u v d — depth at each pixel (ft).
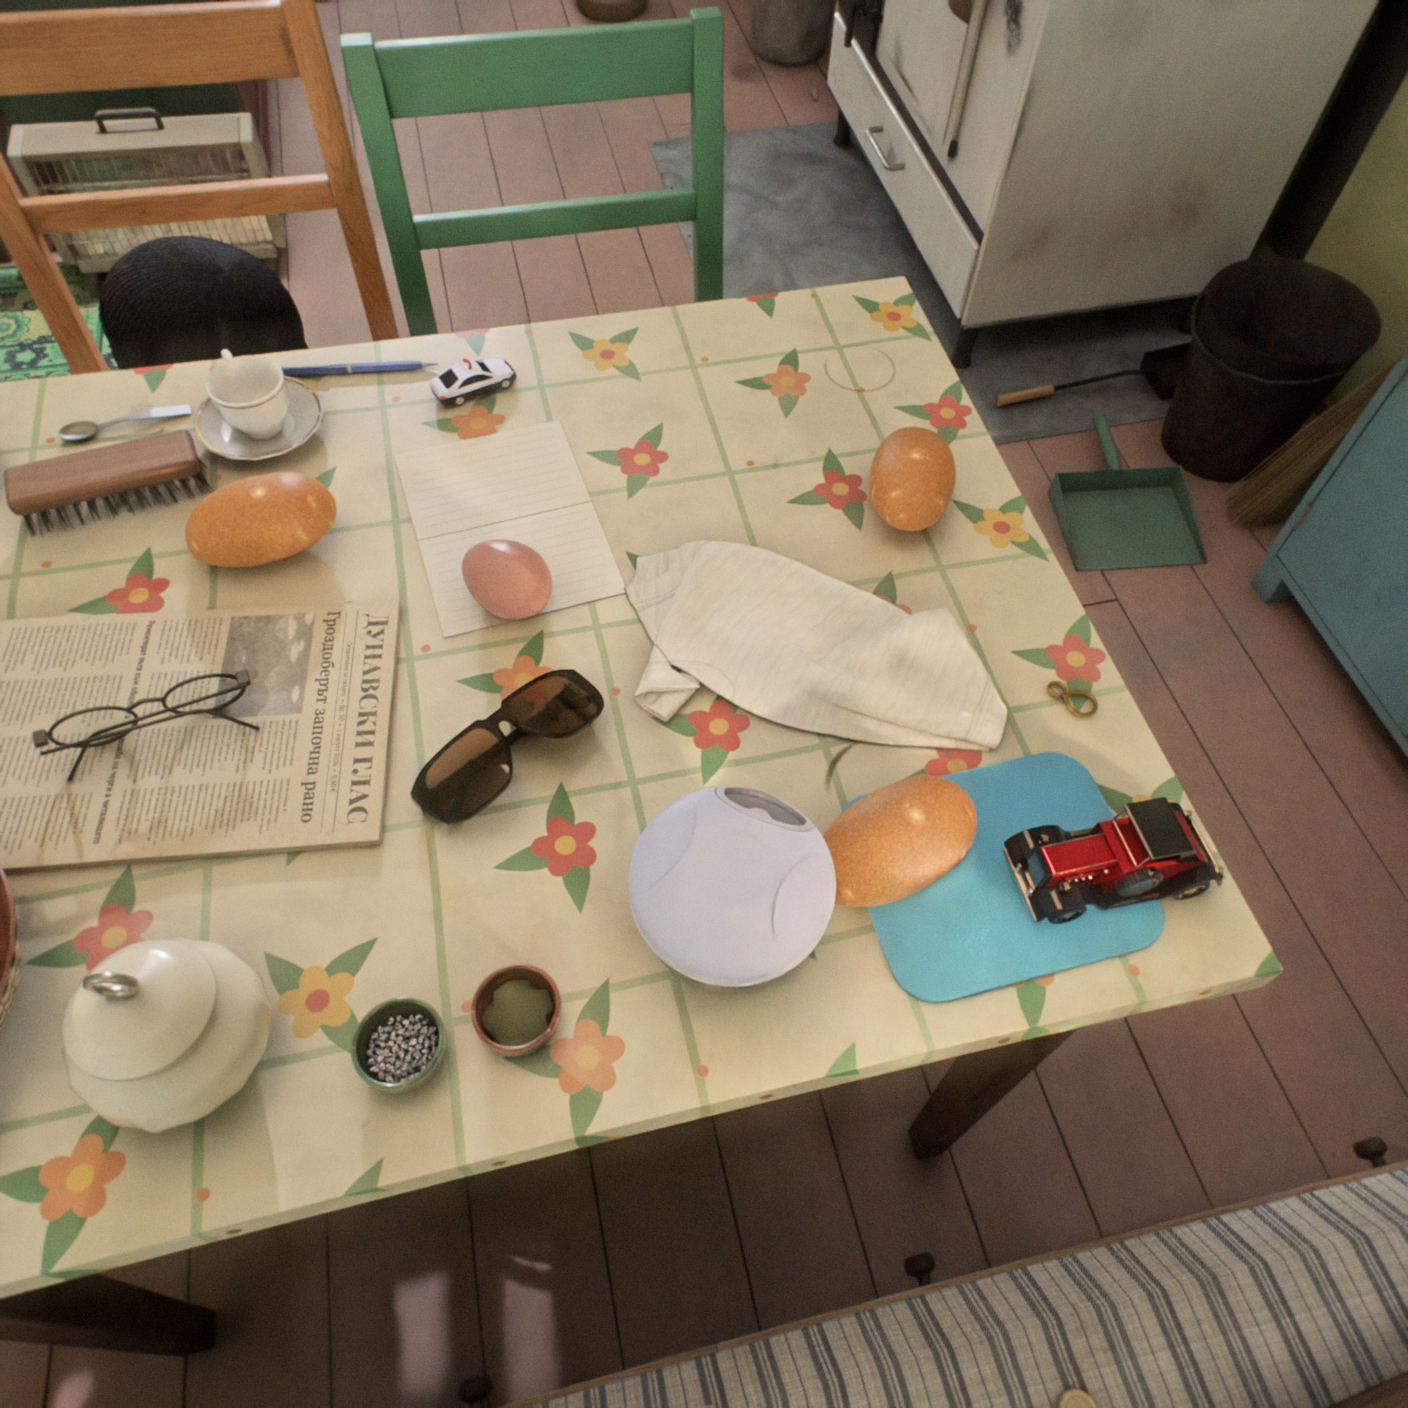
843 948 2.315
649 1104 2.126
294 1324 4.046
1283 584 5.976
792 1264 4.195
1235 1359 2.786
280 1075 2.138
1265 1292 2.871
